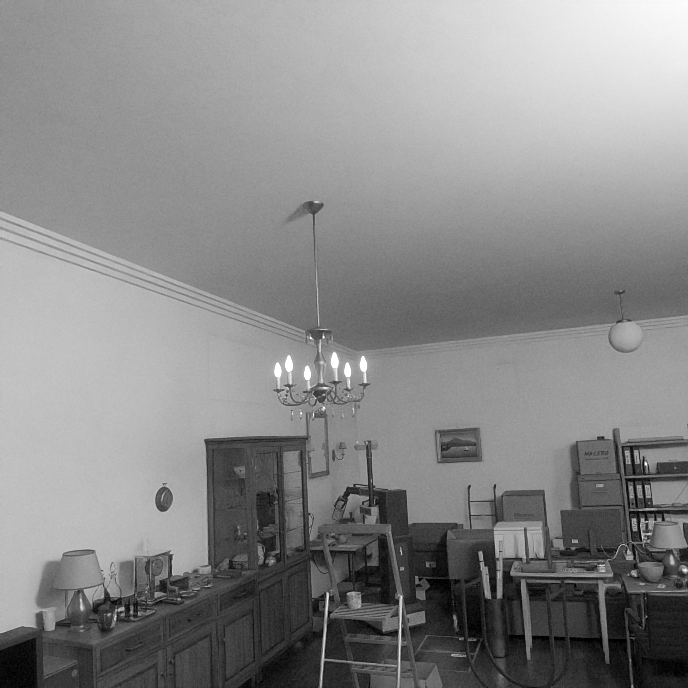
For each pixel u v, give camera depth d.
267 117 2.291
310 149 2.566
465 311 6.086
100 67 1.915
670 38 1.886
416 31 1.831
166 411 4.312
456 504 7.678
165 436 4.267
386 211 3.316
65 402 3.411
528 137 2.539
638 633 3.655
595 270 4.740
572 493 7.167
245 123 2.326
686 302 6.150
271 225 3.441
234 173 2.755
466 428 7.743
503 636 4.603
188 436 4.535
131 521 3.824
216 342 5.069
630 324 5.321
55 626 3.045
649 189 3.144
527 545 4.742
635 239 3.990
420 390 8.088
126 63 1.906
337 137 2.475
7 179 2.657
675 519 6.694
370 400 8.339
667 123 2.445
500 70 2.051
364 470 8.220
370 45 1.891
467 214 3.415
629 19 1.793
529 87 2.161
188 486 4.461
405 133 2.467
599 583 4.368
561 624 4.796
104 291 3.825
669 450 6.828
